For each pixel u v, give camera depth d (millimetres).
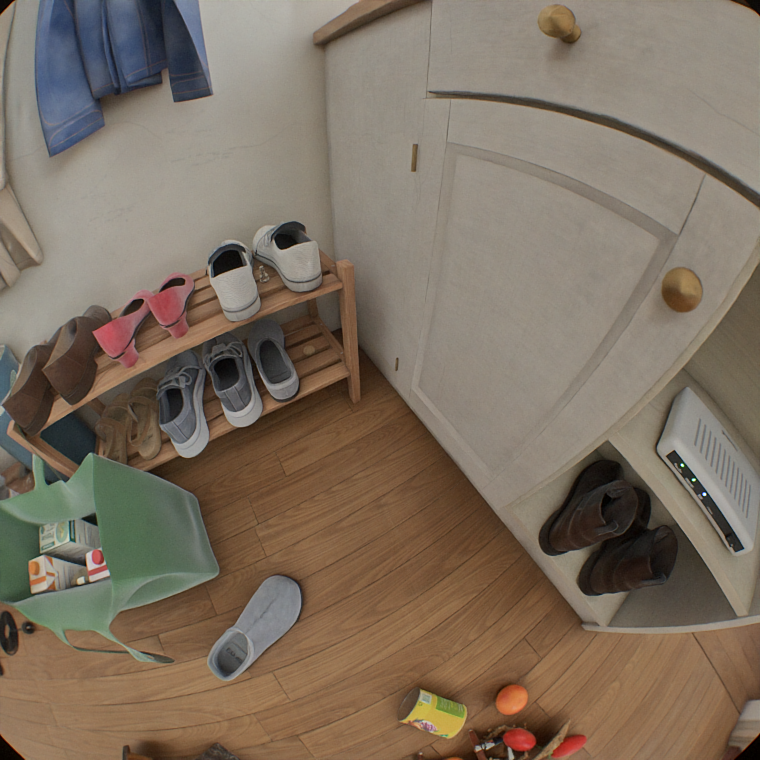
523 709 257
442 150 266
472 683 317
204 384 611
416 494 593
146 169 331
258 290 453
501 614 411
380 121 341
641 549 266
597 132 125
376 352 763
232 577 448
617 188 139
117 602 196
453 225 323
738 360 212
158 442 491
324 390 775
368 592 454
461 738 230
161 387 490
